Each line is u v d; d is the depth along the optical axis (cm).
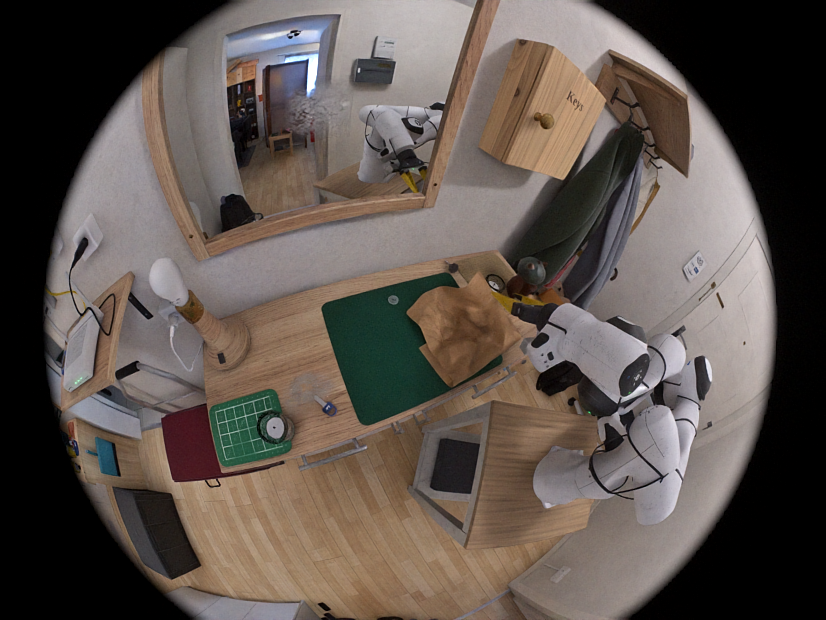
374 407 41.4
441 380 46.6
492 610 55.0
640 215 70.8
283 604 38.5
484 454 48.6
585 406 31.2
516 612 49.9
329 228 41.9
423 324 49.2
